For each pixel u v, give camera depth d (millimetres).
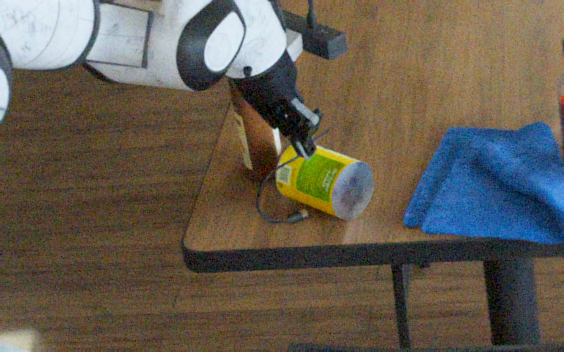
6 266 3491
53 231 3583
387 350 1678
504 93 2258
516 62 2329
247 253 2027
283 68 1905
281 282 3276
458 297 3138
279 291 3250
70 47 1594
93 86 4155
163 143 3842
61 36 1575
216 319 3203
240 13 1801
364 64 2398
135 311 3271
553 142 2077
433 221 1989
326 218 2058
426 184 2076
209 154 3763
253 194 2136
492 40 2398
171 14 1767
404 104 2277
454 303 3124
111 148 3862
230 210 2111
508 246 1964
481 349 1654
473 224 1970
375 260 2004
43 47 1567
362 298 3185
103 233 3543
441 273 3215
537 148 2058
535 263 3193
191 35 1752
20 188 3768
